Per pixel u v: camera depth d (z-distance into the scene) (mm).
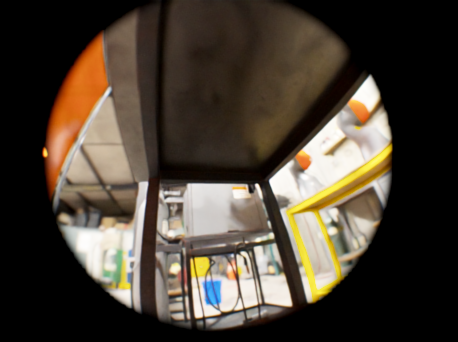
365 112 832
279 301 1263
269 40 318
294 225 1123
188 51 319
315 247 2227
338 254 1860
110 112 3745
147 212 549
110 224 6695
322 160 2514
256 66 367
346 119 910
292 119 535
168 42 297
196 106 440
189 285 605
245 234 844
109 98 3443
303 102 477
